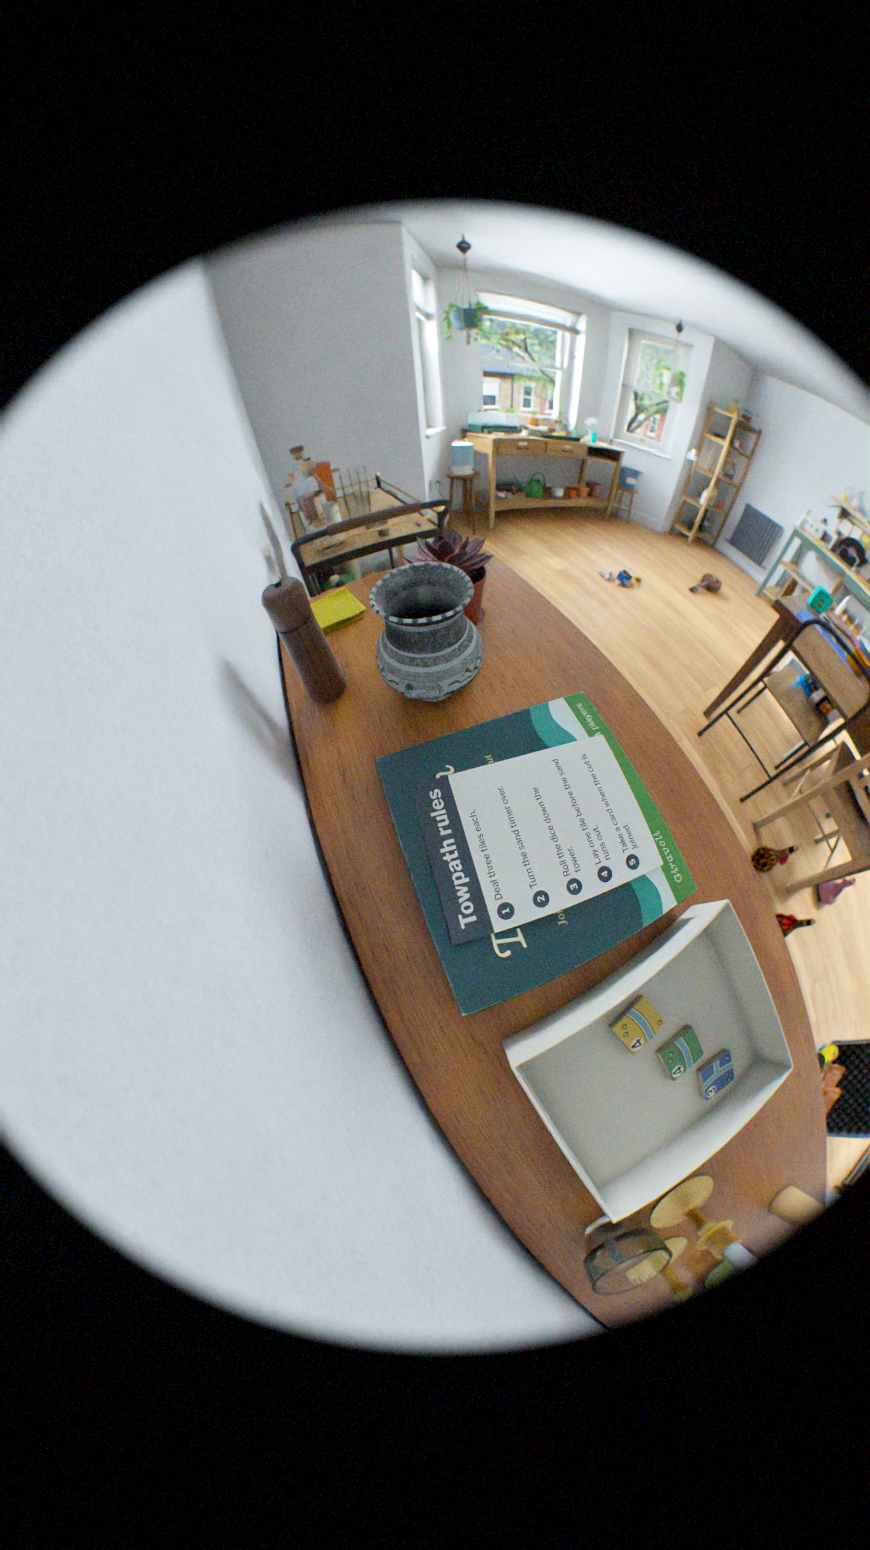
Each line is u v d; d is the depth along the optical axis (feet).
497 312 2.390
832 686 1.753
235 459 1.398
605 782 0.947
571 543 6.913
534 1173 0.492
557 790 0.945
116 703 0.313
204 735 0.573
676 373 2.664
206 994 0.295
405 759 1.021
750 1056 0.542
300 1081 0.348
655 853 0.835
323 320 1.407
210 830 0.488
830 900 2.458
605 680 1.285
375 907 0.932
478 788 0.961
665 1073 0.601
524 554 6.538
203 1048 0.232
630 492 6.812
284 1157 0.199
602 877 0.821
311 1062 0.408
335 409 3.062
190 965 0.297
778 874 3.040
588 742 1.013
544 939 0.765
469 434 5.410
